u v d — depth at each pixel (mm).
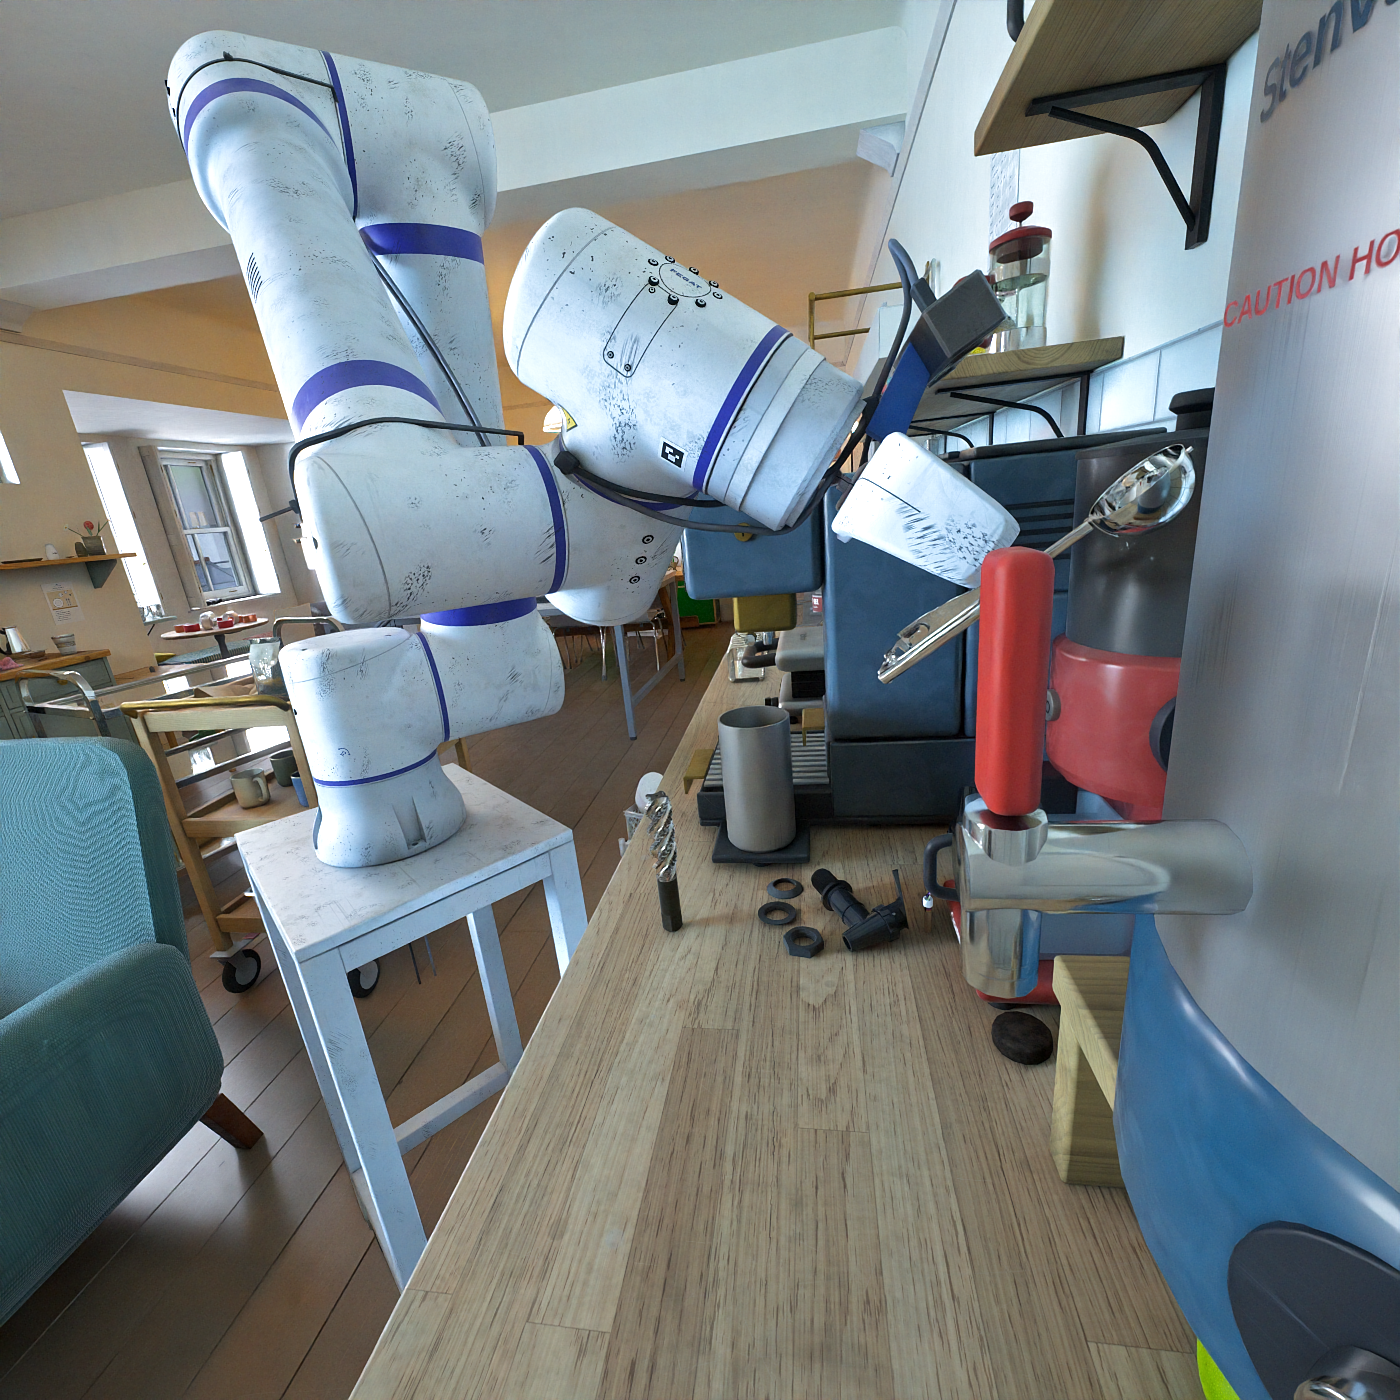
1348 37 110
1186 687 175
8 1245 981
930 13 1889
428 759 908
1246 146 150
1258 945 145
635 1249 342
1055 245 1050
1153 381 760
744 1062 449
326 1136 1488
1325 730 124
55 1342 1146
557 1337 309
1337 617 120
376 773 851
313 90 619
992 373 871
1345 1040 127
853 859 679
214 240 2829
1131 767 411
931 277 1911
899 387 367
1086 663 420
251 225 502
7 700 2841
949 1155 374
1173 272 723
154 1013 1211
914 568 637
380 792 858
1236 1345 159
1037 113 665
